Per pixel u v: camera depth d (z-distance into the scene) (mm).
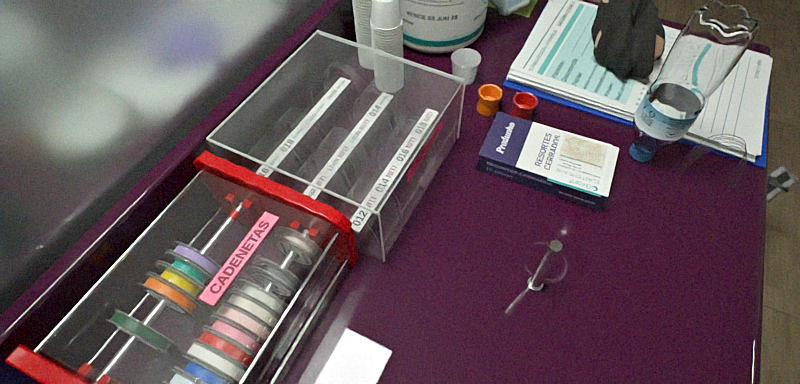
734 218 542
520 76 655
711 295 486
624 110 618
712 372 441
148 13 396
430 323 465
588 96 632
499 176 571
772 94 2016
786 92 2025
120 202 426
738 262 509
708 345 456
